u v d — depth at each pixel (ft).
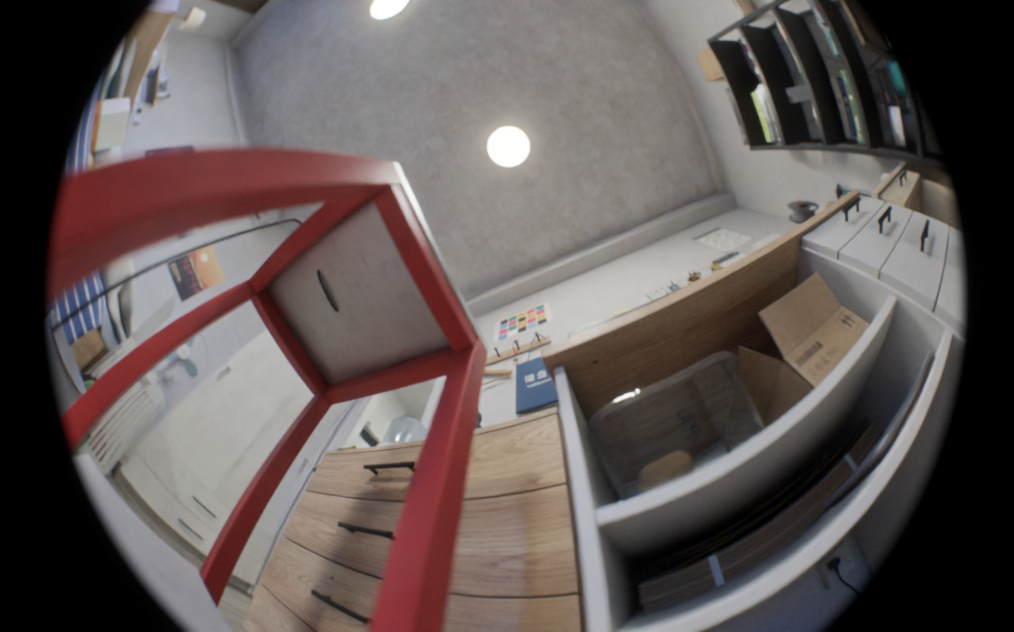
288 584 0.583
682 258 4.973
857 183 1.278
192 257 3.347
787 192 3.433
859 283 0.473
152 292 2.034
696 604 0.247
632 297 4.708
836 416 0.465
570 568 0.640
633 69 5.016
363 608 0.542
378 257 1.127
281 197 0.412
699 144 5.706
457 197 6.882
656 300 1.315
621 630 0.260
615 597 0.399
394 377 1.269
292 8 3.326
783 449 0.478
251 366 3.523
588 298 5.515
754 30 1.364
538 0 4.215
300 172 0.434
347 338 1.322
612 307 4.759
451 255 7.559
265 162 0.331
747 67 2.378
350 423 5.094
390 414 9.149
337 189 0.608
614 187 6.554
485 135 6.168
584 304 5.372
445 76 5.441
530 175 6.574
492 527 0.947
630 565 1.059
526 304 6.752
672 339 1.228
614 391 1.376
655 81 5.081
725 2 1.562
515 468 1.241
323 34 4.327
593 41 4.758
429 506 0.488
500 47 5.038
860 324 0.425
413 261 1.015
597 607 0.309
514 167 6.504
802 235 0.909
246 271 5.177
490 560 0.780
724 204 5.735
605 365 1.301
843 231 0.643
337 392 1.365
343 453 1.913
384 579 0.304
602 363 1.297
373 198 0.914
